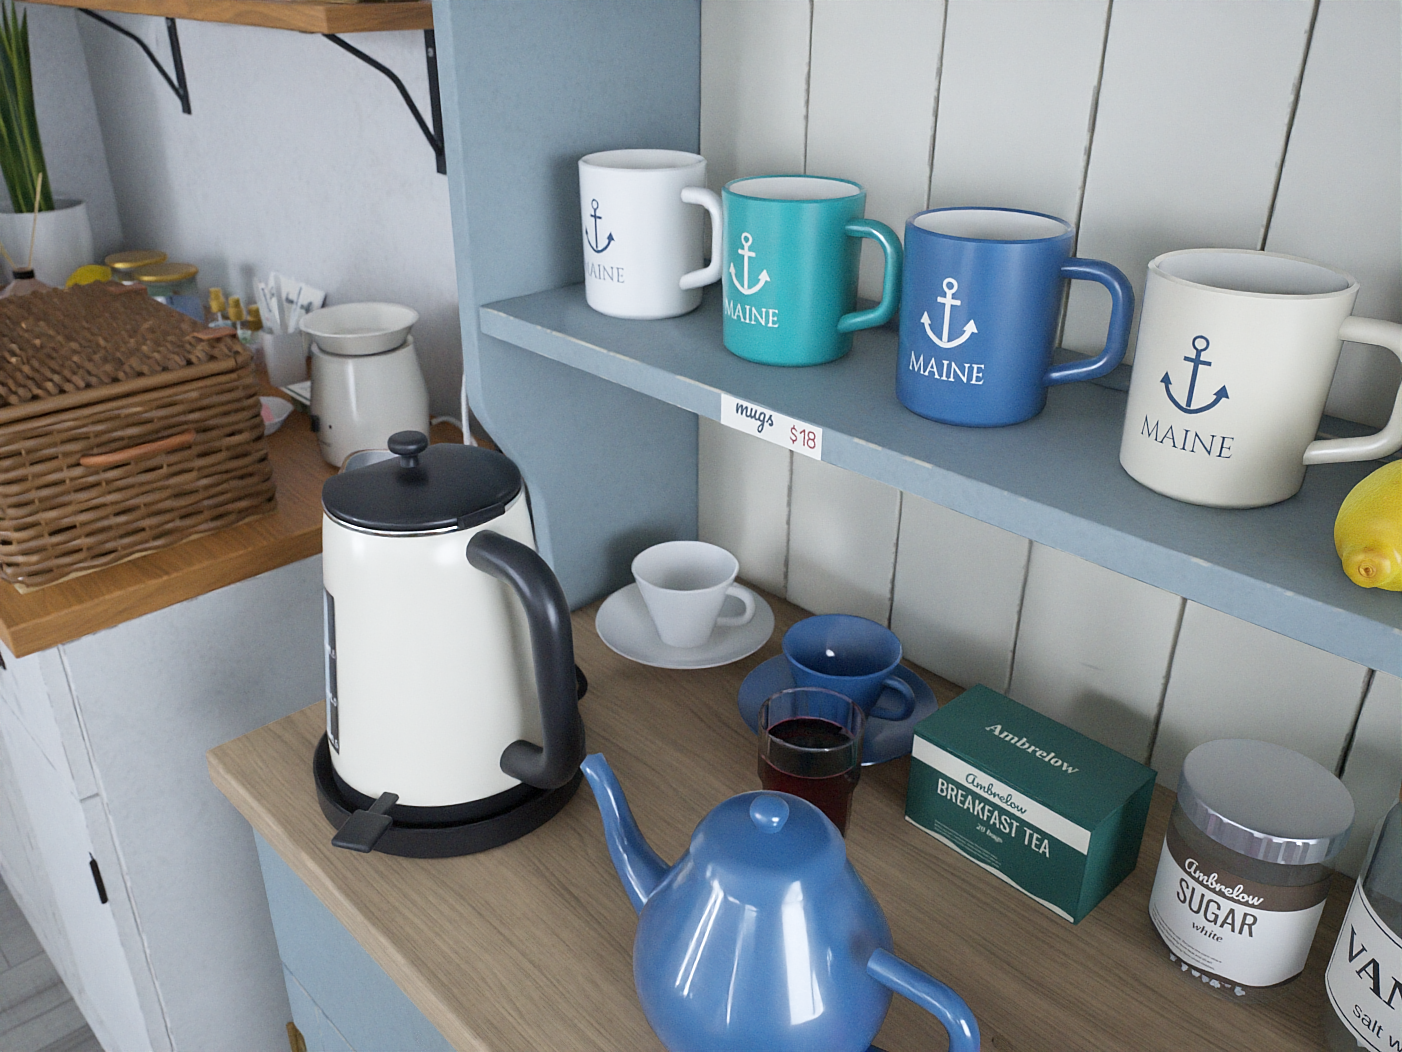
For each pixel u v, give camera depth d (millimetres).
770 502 977
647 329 765
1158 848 729
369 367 1171
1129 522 511
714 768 798
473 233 794
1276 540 496
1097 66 664
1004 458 574
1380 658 438
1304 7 580
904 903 686
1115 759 690
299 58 1377
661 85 866
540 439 896
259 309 1422
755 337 692
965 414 604
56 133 1888
